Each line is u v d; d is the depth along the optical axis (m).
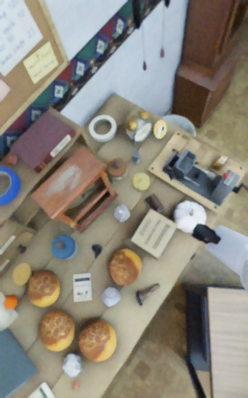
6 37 0.563
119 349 0.728
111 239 0.843
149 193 0.882
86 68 0.851
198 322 1.248
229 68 1.458
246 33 2.043
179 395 1.276
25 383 0.712
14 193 0.689
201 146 0.891
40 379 0.728
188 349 1.227
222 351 0.687
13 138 0.757
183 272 1.476
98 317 0.765
